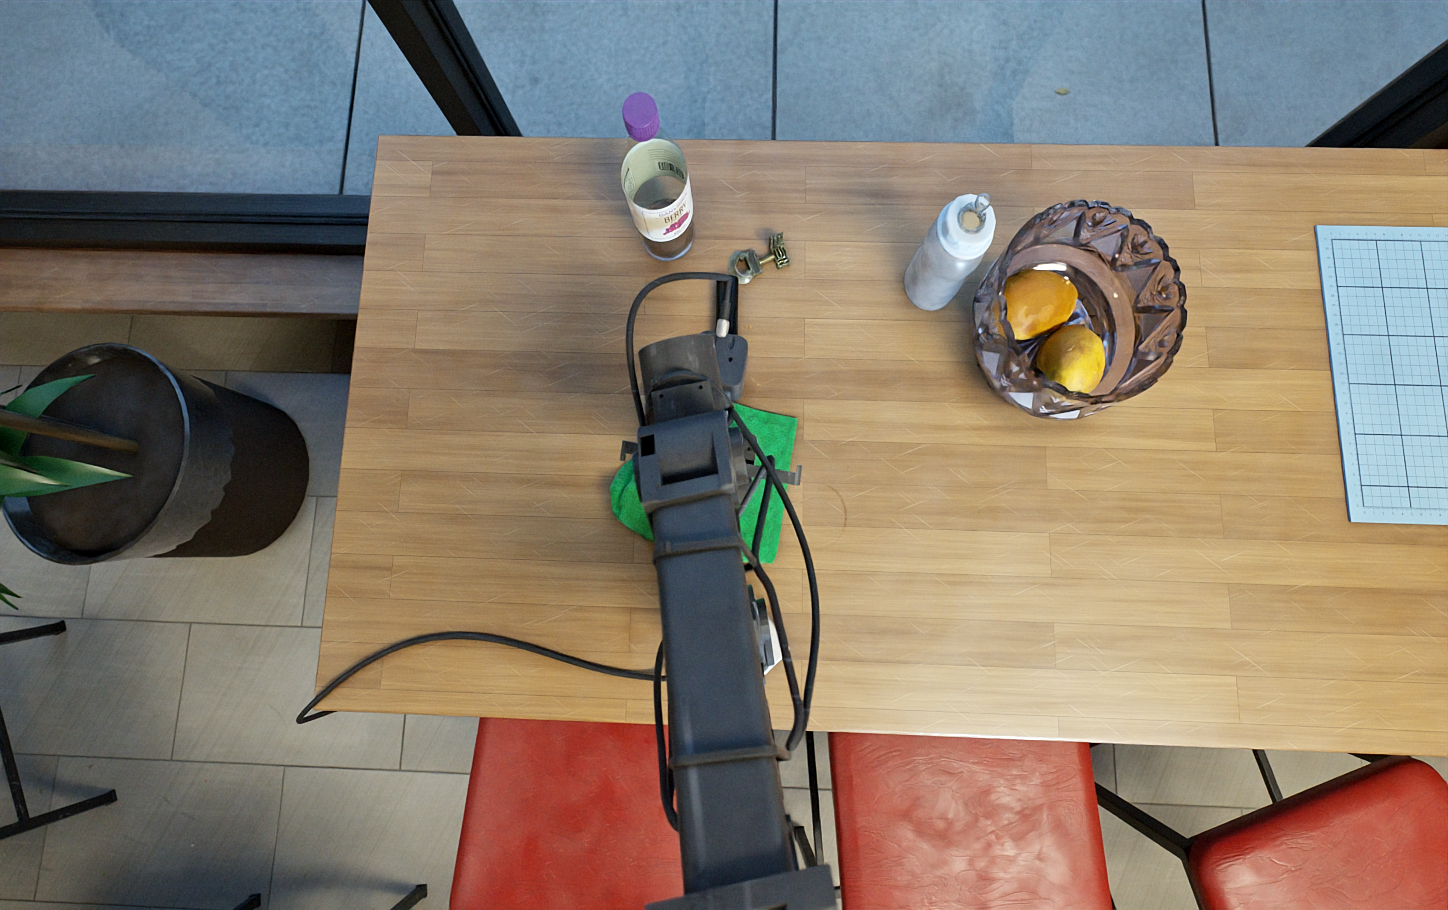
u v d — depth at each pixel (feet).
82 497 4.671
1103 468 2.395
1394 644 2.277
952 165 2.589
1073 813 3.095
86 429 4.353
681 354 1.624
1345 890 2.998
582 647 2.348
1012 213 2.552
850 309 2.511
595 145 2.643
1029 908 3.020
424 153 2.657
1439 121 3.392
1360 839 3.042
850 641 2.326
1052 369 2.121
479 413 2.488
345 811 5.549
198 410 4.740
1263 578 2.322
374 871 5.471
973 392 2.450
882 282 2.524
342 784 5.583
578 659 2.342
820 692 2.303
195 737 5.673
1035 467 2.402
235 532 5.307
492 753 3.208
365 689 2.346
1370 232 2.492
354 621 2.383
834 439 2.437
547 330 2.530
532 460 2.455
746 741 1.078
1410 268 2.467
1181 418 2.415
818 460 2.427
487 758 3.208
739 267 2.548
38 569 5.930
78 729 5.709
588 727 3.195
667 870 3.096
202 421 4.746
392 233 2.608
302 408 6.093
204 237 5.146
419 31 3.008
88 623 5.845
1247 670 2.277
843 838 3.123
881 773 3.136
